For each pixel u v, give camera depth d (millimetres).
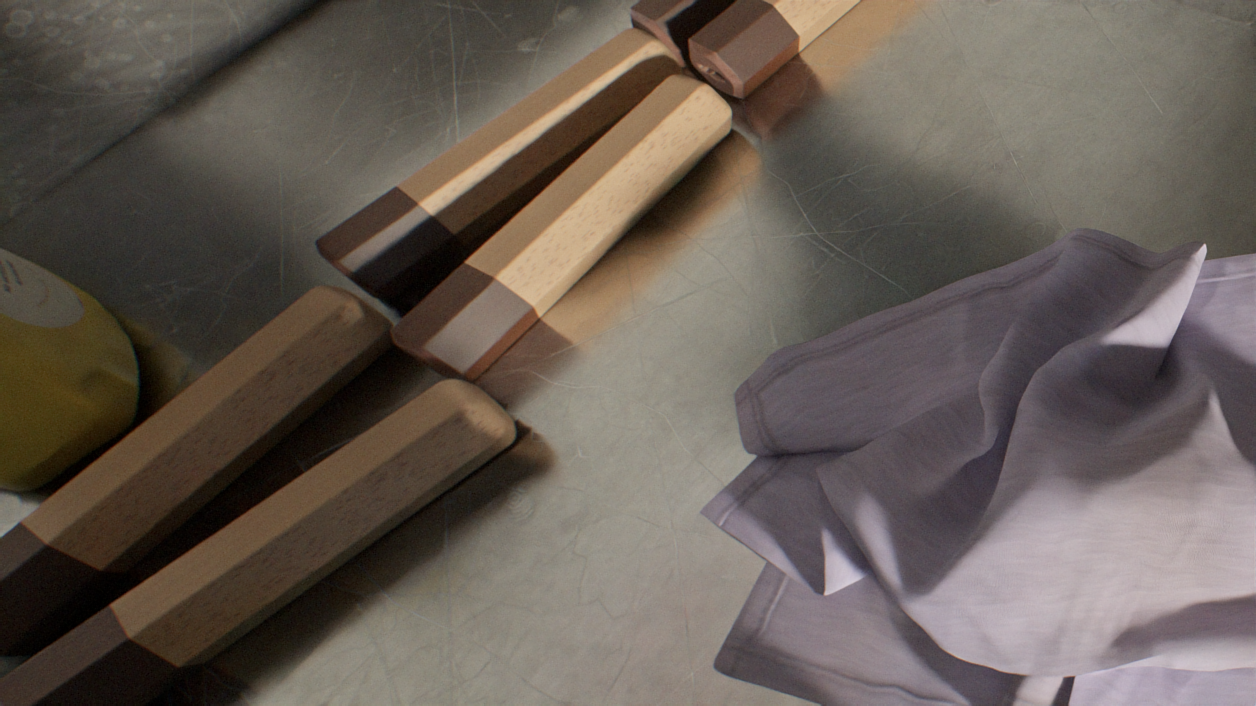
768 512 307
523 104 368
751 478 314
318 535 293
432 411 306
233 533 289
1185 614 280
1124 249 347
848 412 313
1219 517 270
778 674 285
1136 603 277
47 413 309
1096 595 273
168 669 281
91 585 298
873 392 318
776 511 308
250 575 286
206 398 311
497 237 338
